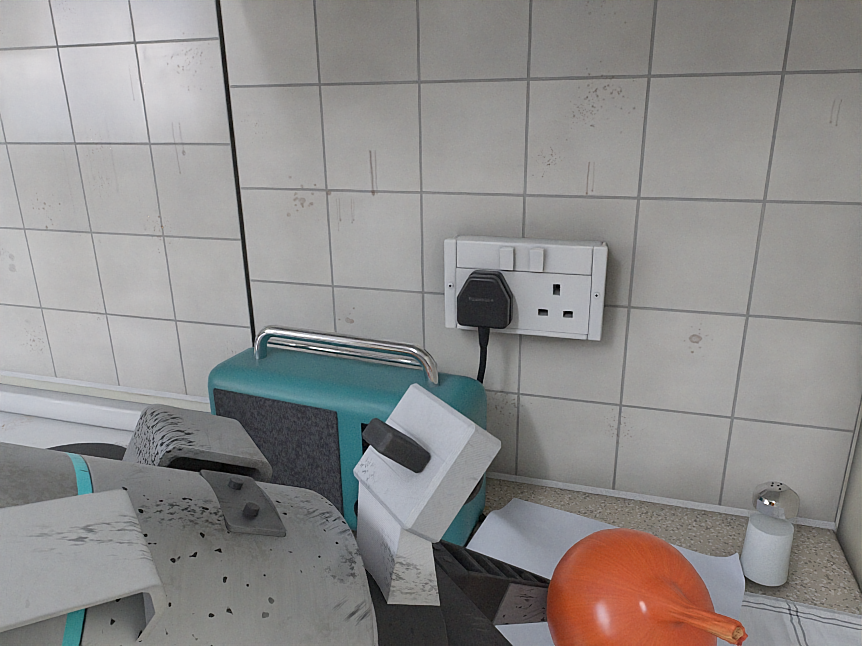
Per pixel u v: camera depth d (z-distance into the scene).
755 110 0.525
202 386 0.784
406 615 0.199
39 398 0.838
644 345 0.611
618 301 0.606
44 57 0.707
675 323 0.596
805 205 0.536
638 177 0.567
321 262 0.685
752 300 0.571
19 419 0.846
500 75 0.575
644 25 0.530
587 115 0.564
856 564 0.564
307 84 0.629
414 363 0.591
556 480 0.683
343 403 0.550
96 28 0.677
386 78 0.605
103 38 0.679
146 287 0.763
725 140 0.538
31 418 0.848
